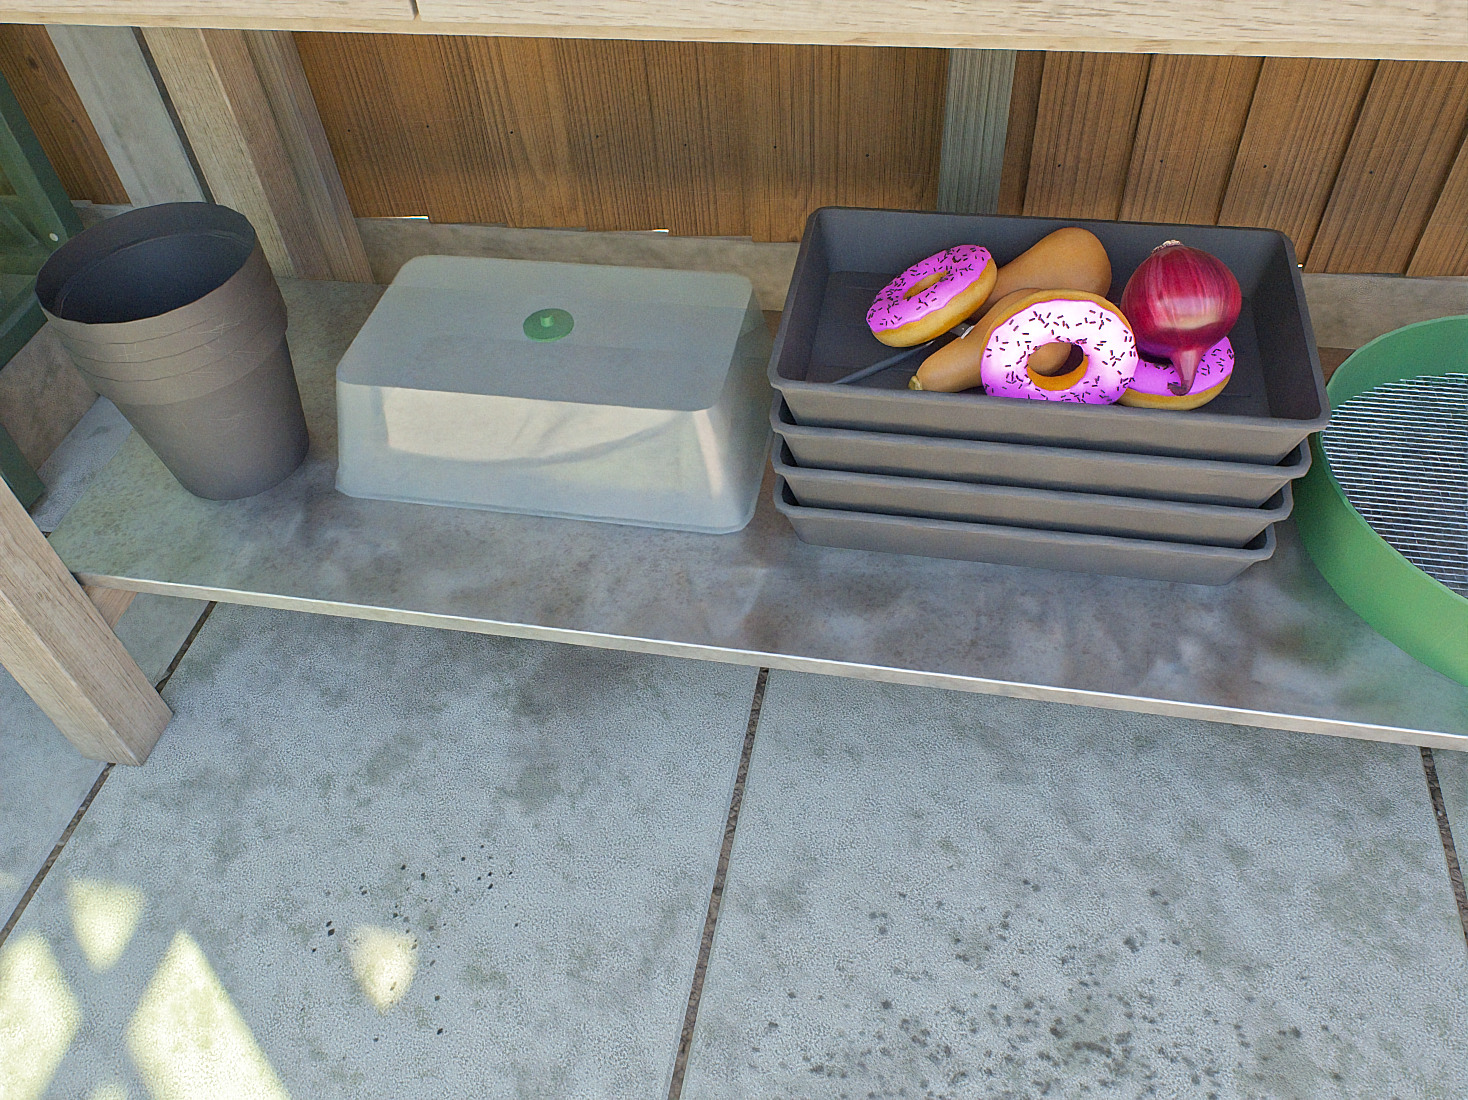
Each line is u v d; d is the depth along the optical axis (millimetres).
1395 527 925
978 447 817
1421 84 1093
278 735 1108
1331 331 1304
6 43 1362
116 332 862
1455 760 1014
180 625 1209
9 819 1062
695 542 960
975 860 978
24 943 979
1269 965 904
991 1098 851
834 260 980
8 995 949
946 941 933
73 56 1318
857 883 971
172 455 981
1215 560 862
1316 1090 842
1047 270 884
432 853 1013
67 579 971
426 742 1092
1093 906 945
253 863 1017
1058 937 929
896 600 905
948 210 1176
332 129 1354
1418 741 807
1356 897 937
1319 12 419
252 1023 921
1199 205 1227
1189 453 802
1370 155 1148
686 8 462
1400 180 1165
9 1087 898
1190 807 999
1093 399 804
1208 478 807
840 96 1205
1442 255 1210
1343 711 813
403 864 1008
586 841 1012
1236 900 941
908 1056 875
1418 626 824
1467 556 884
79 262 952
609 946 946
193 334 883
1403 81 1092
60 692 1007
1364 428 985
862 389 800
